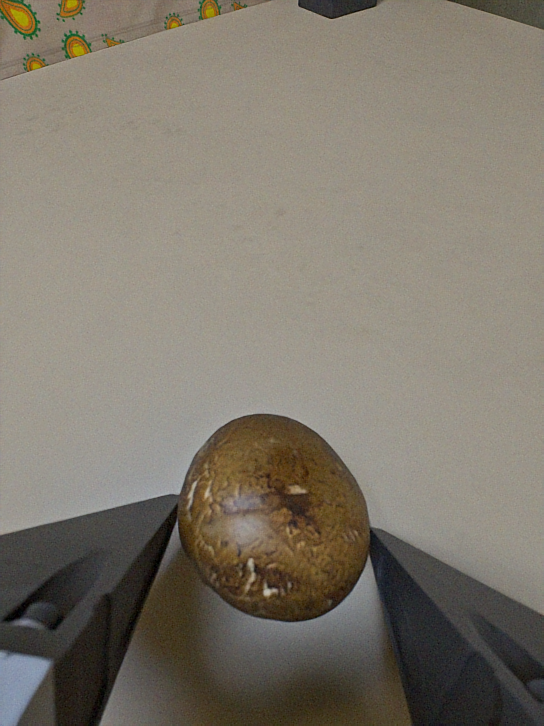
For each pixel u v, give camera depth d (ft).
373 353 0.470
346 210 0.627
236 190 0.679
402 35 1.039
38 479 0.410
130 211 0.667
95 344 0.508
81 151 0.798
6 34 0.999
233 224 0.627
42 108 0.934
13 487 0.407
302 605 0.233
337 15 1.145
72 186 0.725
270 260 0.573
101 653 0.174
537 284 0.514
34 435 0.440
